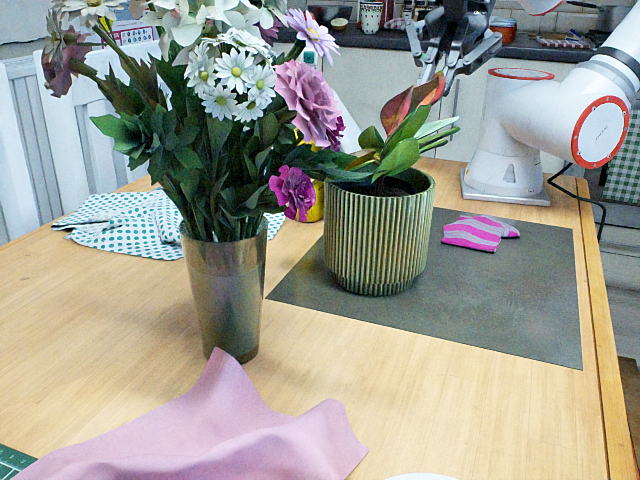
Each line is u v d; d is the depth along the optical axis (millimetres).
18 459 453
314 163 438
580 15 2395
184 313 662
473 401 536
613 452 484
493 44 674
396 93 2213
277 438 420
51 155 1492
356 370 575
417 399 537
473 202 1014
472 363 589
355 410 522
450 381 562
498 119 981
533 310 685
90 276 736
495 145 1003
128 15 1935
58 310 660
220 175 455
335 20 2304
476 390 551
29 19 1454
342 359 591
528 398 541
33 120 1413
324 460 416
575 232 904
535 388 555
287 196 389
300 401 531
